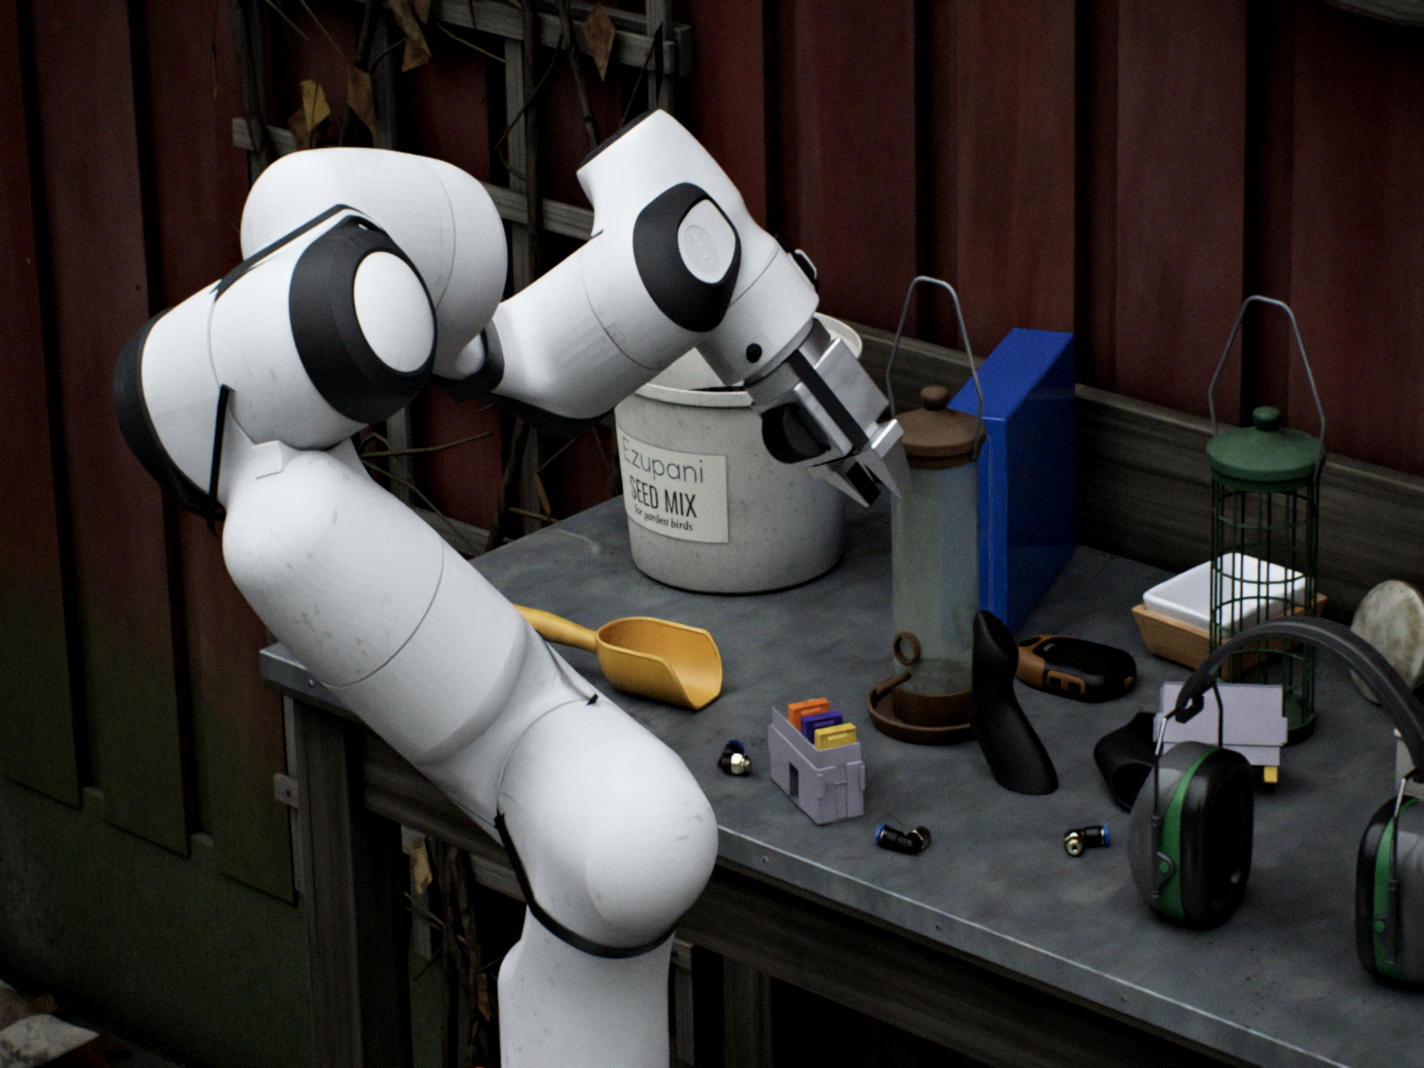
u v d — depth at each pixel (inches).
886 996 118.53
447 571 100.79
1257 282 132.24
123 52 166.75
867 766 122.57
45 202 173.98
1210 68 130.38
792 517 133.80
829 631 131.69
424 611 100.03
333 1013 135.12
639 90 148.73
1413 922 107.62
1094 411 135.77
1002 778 120.93
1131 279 134.67
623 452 135.08
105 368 172.82
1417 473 129.02
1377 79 126.31
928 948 116.90
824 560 135.46
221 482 100.52
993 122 137.00
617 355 112.66
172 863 178.88
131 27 166.23
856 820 119.31
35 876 186.17
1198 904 111.62
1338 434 130.70
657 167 114.03
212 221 165.66
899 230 140.93
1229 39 129.60
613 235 112.35
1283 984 109.71
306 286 97.88
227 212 161.16
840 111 141.38
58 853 184.49
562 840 102.23
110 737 179.20
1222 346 132.85
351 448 101.33
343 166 102.45
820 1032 153.63
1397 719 107.40
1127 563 136.10
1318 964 110.66
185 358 99.79
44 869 185.55
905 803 120.24
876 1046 151.80
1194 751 111.99
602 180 114.12
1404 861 107.43
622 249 111.83
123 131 168.03
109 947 183.67
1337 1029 107.42
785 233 145.65
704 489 132.99
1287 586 129.59
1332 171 128.30
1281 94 129.76
